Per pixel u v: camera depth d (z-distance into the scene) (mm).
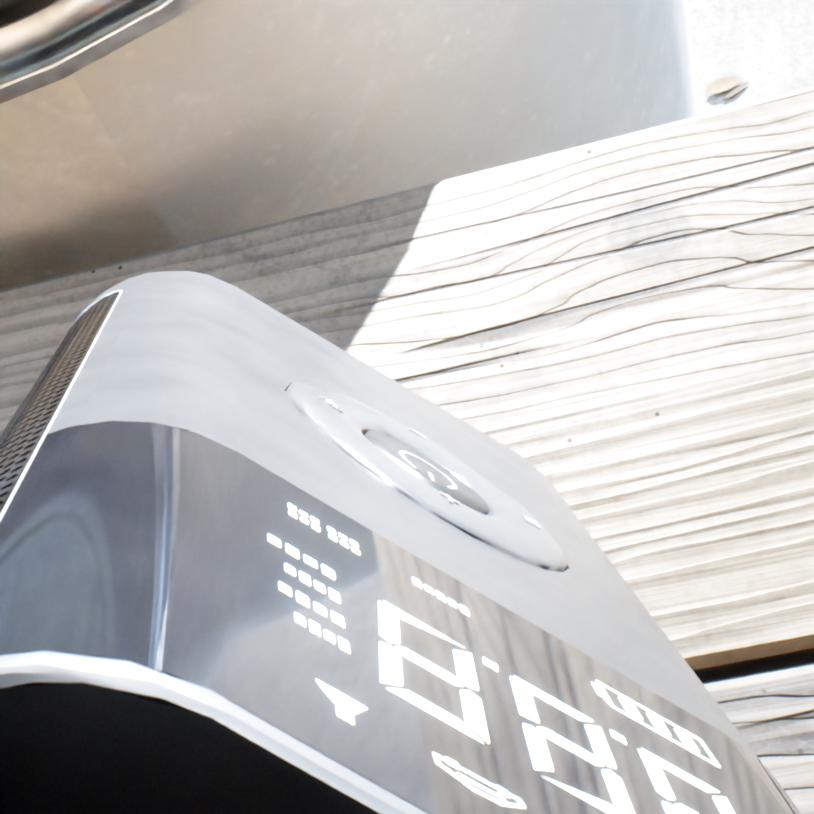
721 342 342
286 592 84
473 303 372
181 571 79
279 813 64
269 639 75
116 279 416
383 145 460
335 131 447
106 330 155
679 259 357
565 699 94
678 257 357
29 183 432
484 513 139
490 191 386
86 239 450
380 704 75
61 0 388
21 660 65
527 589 119
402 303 379
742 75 1306
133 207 442
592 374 350
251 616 77
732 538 318
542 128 510
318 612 84
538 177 383
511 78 483
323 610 85
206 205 448
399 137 462
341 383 167
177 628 71
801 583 308
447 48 454
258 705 66
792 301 340
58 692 64
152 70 415
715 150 368
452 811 66
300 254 398
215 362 139
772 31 1317
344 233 396
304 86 432
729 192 361
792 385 330
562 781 78
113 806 64
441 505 129
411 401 184
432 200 391
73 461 99
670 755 95
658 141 375
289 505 103
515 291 369
